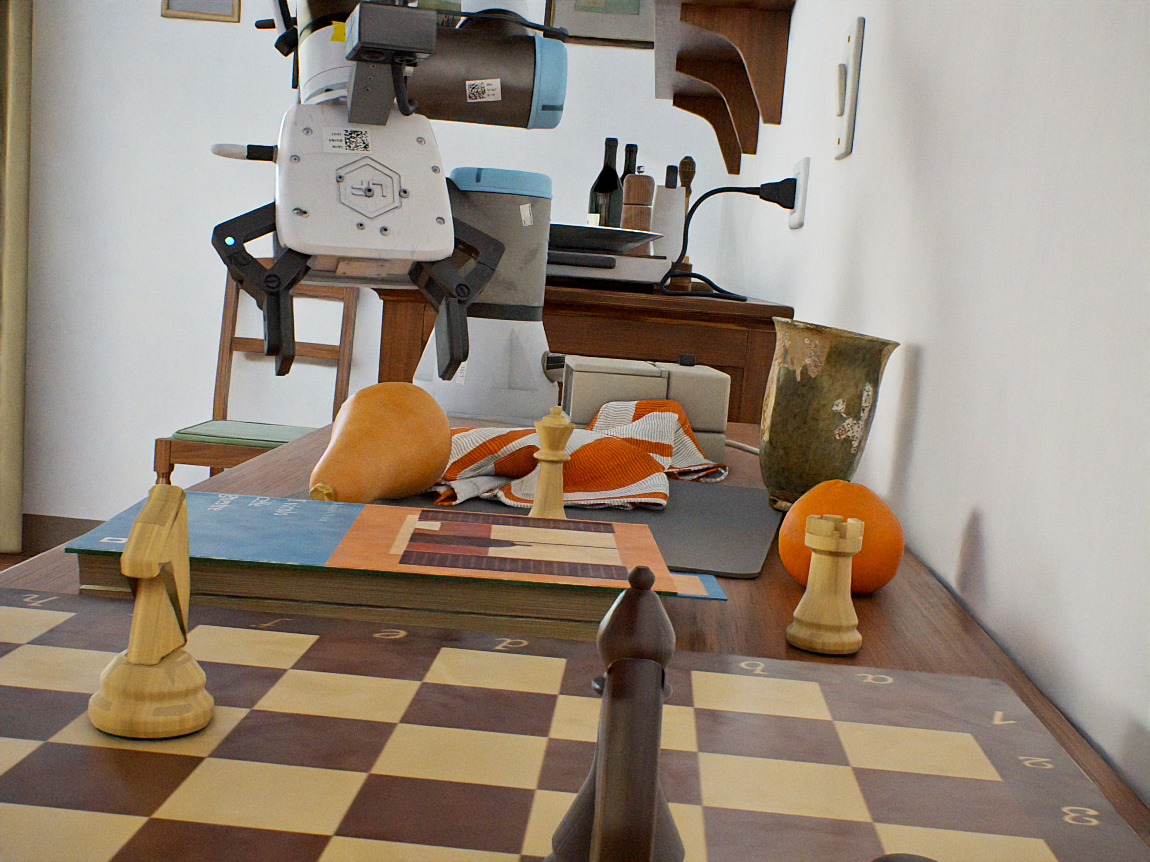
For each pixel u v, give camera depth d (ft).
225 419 13.475
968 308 2.470
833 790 1.160
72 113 13.604
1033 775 1.236
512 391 4.034
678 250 8.842
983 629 2.175
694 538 2.602
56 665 1.325
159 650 1.159
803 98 5.925
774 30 6.957
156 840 0.959
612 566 1.814
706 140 13.297
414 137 2.855
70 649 1.379
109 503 13.970
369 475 2.539
